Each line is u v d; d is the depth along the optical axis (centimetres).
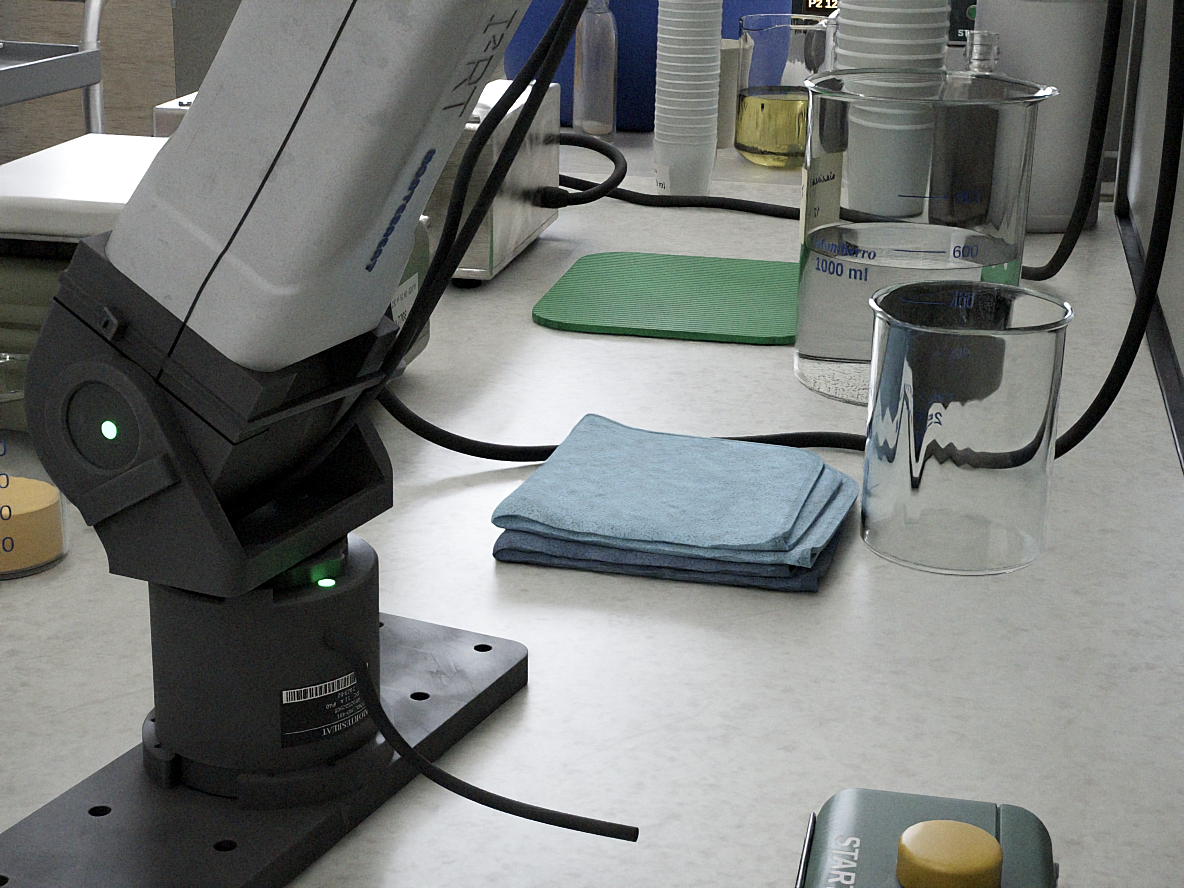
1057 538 76.5
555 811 52.1
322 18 46.0
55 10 458.2
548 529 72.5
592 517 72.7
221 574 49.7
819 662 65.0
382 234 49.3
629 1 161.9
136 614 67.5
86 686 62.1
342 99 46.4
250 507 53.9
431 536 75.2
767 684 63.3
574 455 79.4
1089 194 107.1
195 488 49.4
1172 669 65.1
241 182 47.9
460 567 72.3
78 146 92.6
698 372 97.6
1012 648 66.4
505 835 53.7
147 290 49.2
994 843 34.0
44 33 460.4
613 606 69.1
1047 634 67.6
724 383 95.8
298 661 52.0
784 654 65.5
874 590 71.0
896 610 69.3
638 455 79.8
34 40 461.4
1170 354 103.1
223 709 52.2
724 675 63.9
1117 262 123.3
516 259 120.5
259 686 52.0
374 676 54.6
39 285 81.4
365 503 55.0
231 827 51.8
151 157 90.3
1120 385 81.3
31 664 63.5
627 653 65.3
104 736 58.8
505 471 82.7
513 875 51.8
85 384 49.9
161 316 49.2
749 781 57.0
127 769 54.7
